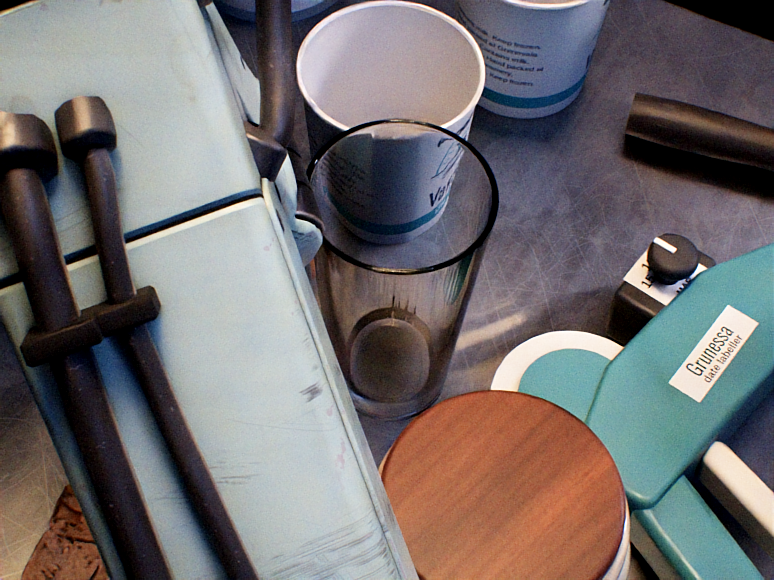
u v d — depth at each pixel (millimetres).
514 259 823
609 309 805
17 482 733
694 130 852
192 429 225
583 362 736
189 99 213
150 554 222
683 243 756
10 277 217
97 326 212
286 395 225
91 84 211
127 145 214
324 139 768
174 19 210
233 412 225
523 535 588
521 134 877
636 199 851
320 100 821
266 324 222
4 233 216
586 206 846
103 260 212
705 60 917
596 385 729
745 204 851
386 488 598
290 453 227
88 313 215
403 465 605
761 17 962
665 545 684
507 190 852
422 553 582
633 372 731
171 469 226
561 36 824
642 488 694
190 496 228
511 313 801
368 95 845
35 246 208
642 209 846
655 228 839
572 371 733
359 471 234
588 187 855
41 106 211
